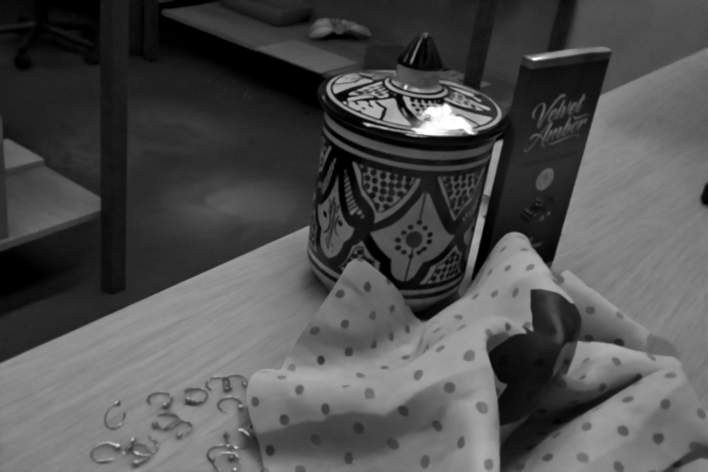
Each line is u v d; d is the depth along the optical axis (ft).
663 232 2.459
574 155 2.014
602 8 9.460
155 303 1.812
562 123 1.925
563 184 2.040
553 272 2.165
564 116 1.918
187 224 7.567
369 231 1.764
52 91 9.842
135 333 1.713
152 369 1.623
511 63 10.319
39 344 5.844
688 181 2.830
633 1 9.236
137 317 1.761
